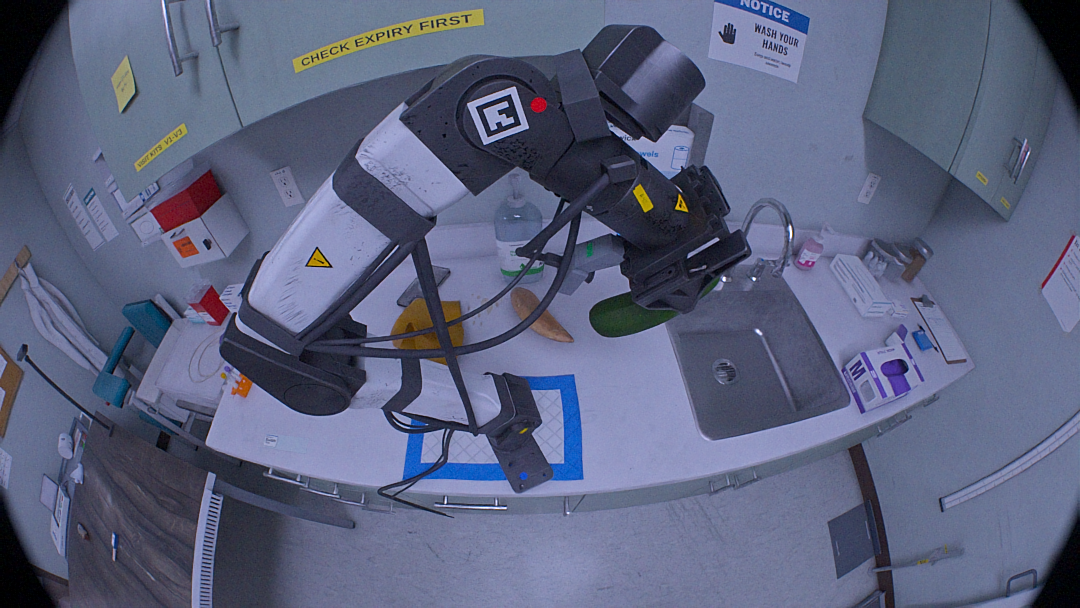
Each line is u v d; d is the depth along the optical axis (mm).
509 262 706
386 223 149
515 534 1108
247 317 153
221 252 602
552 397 566
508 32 229
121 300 826
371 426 526
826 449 790
